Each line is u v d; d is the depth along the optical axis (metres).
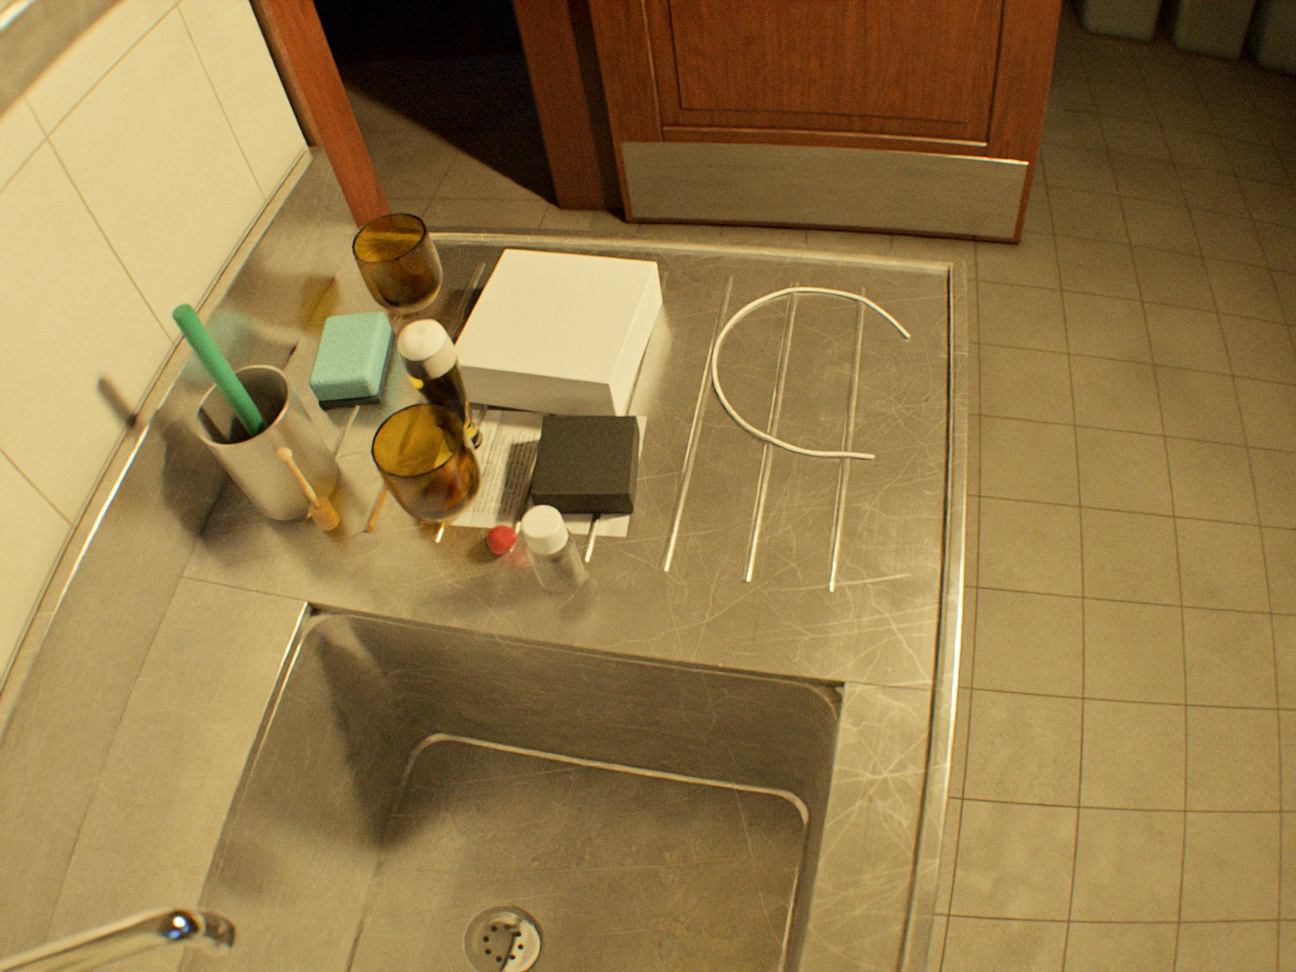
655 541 0.787
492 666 0.818
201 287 0.841
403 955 0.880
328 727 0.838
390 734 0.962
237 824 0.697
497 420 0.880
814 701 0.727
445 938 0.888
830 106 1.935
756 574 0.758
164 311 0.793
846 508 0.783
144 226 0.747
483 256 1.017
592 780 0.975
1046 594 1.633
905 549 0.754
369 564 0.806
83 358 0.698
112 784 0.705
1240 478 1.708
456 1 3.217
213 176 0.829
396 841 0.955
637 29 1.852
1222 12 2.461
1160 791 1.387
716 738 0.854
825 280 0.937
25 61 0.234
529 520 0.712
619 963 0.858
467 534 0.812
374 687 0.903
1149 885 1.298
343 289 1.016
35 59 0.238
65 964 0.405
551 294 0.890
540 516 0.713
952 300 0.895
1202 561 1.619
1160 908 1.271
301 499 0.822
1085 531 1.694
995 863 1.372
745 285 0.945
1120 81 2.538
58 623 0.662
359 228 1.065
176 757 0.716
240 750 0.715
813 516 0.782
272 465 0.775
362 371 0.884
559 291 0.891
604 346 0.842
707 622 0.739
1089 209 2.203
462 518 0.821
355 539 0.822
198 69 0.772
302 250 0.961
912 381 0.851
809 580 0.749
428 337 0.743
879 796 0.642
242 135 0.861
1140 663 1.527
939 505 0.773
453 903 0.910
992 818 1.416
